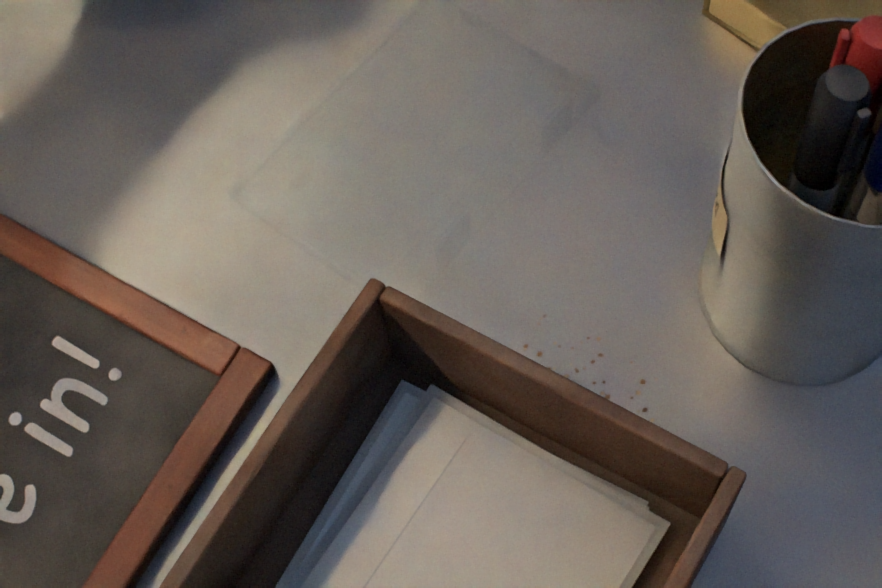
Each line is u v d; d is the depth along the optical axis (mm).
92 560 422
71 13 526
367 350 427
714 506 381
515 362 401
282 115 500
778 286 399
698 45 511
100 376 450
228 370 447
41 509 430
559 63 508
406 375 448
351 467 431
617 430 397
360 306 409
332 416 427
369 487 428
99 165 493
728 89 502
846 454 440
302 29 518
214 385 447
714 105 499
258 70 510
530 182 485
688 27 515
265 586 418
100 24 523
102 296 460
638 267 470
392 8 521
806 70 400
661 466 403
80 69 513
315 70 509
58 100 507
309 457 425
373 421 441
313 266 472
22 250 469
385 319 424
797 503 433
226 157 493
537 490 425
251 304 467
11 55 518
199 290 469
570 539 419
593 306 464
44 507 430
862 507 432
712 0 505
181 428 441
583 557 416
